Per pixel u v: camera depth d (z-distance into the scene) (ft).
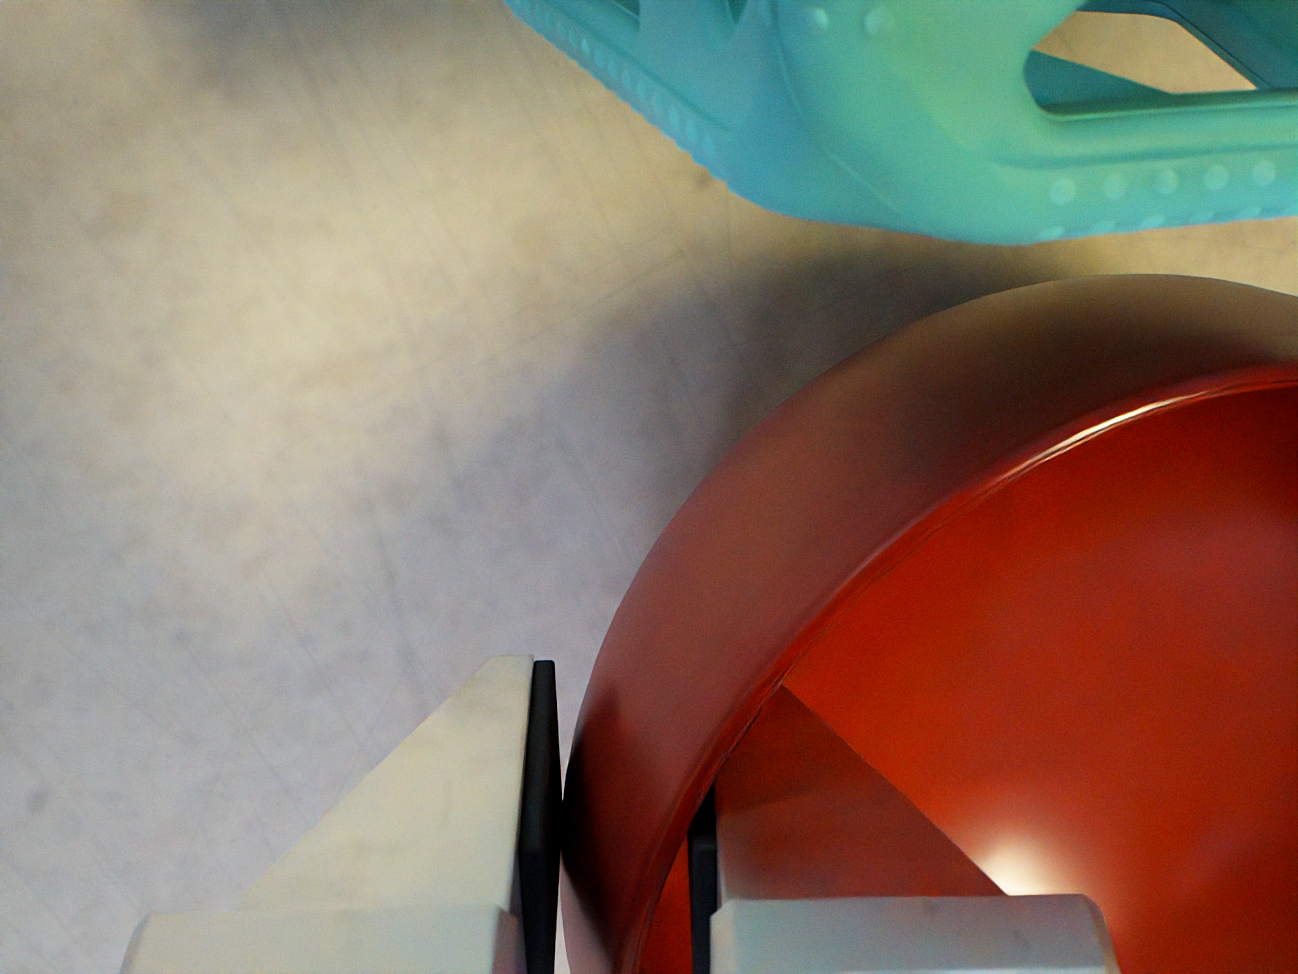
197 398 0.630
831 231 0.653
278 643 0.699
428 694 0.731
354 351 0.635
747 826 0.520
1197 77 0.646
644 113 0.424
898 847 0.509
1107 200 0.350
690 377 0.676
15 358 0.601
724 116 0.369
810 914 0.468
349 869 0.510
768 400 0.691
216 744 0.718
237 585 0.679
